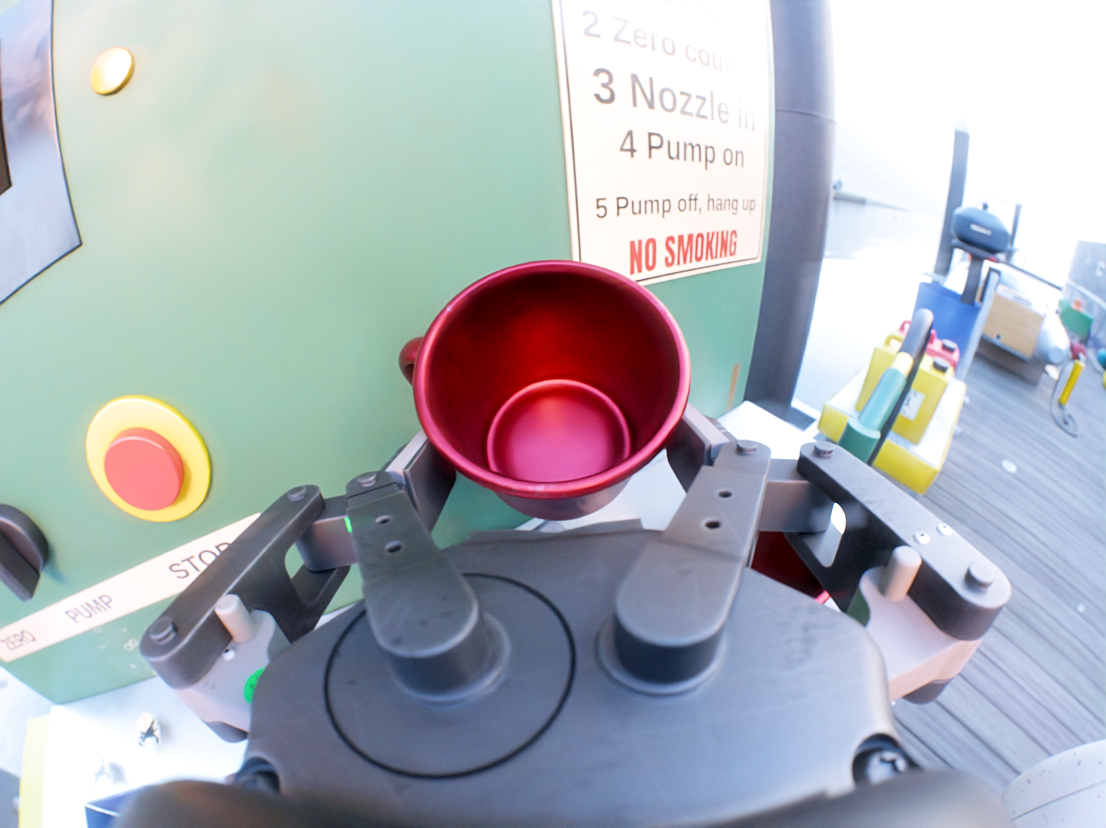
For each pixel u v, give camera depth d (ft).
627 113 0.560
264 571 0.189
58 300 0.224
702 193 0.739
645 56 0.509
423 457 0.343
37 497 0.261
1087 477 3.013
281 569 0.206
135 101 0.186
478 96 0.440
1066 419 4.319
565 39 0.436
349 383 0.558
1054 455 3.783
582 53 0.462
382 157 0.424
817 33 2.321
